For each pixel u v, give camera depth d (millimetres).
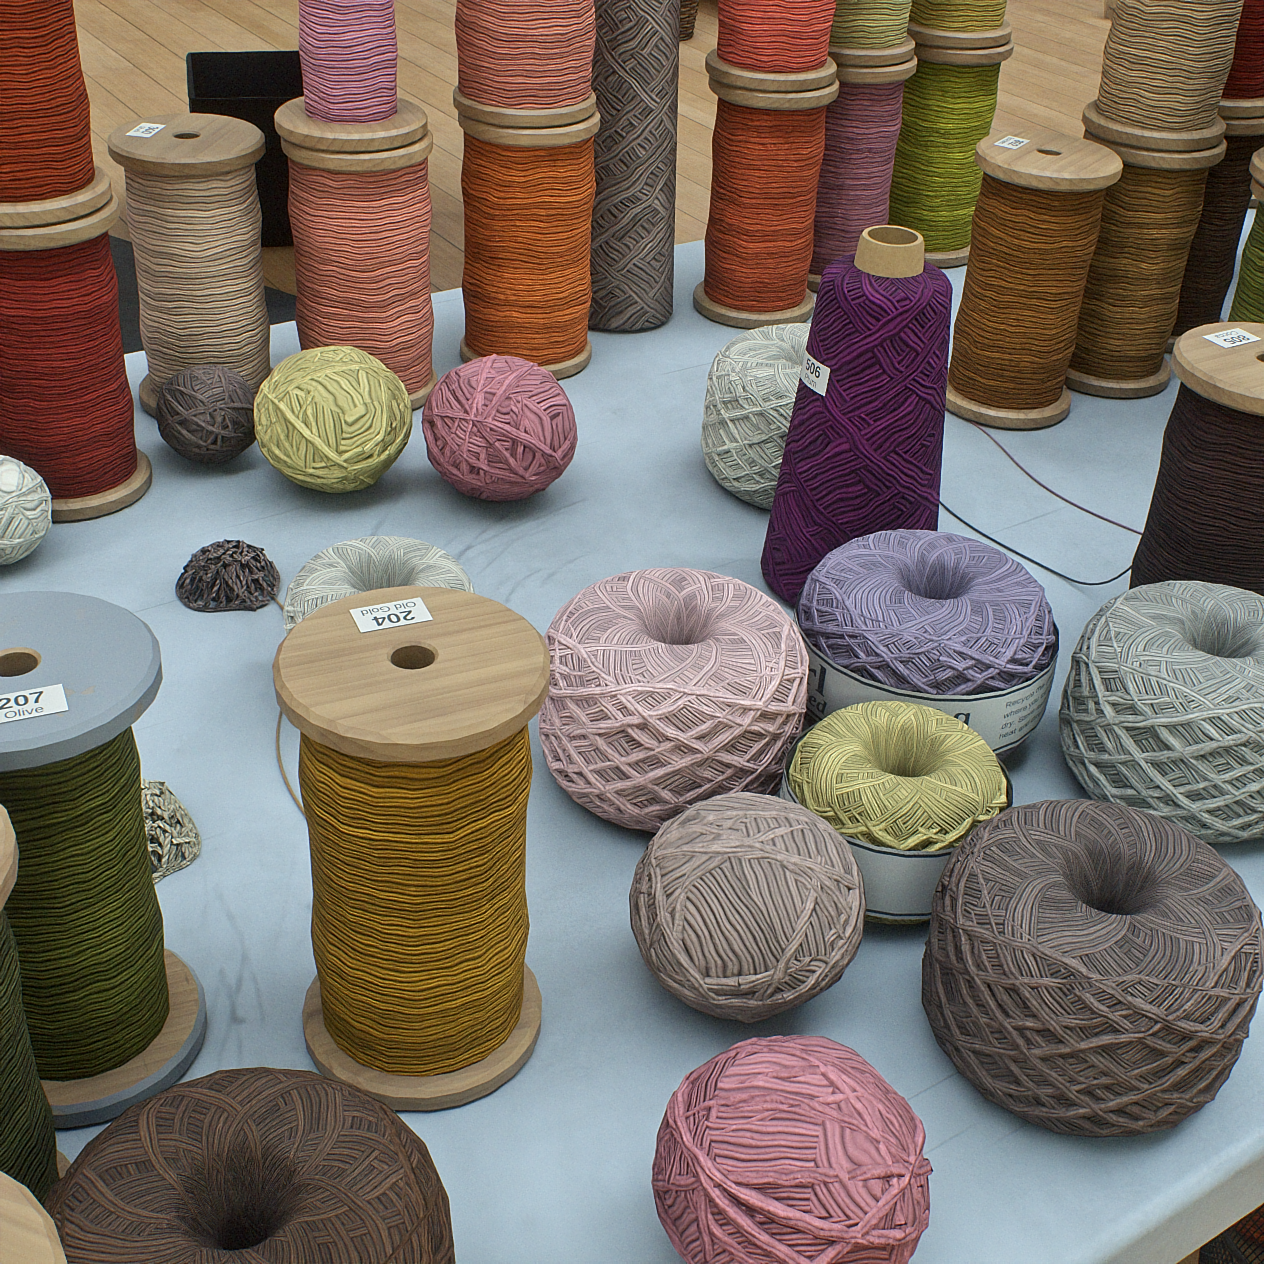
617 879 633
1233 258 1062
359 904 499
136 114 3814
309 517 849
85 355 799
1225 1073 536
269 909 610
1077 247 921
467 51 903
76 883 487
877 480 752
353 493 872
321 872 505
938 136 1138
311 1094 445
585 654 629
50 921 491
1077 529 878
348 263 895
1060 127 4088
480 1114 537
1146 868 542
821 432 751
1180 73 913
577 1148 527
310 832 503
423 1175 433
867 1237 443
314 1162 427
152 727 697
